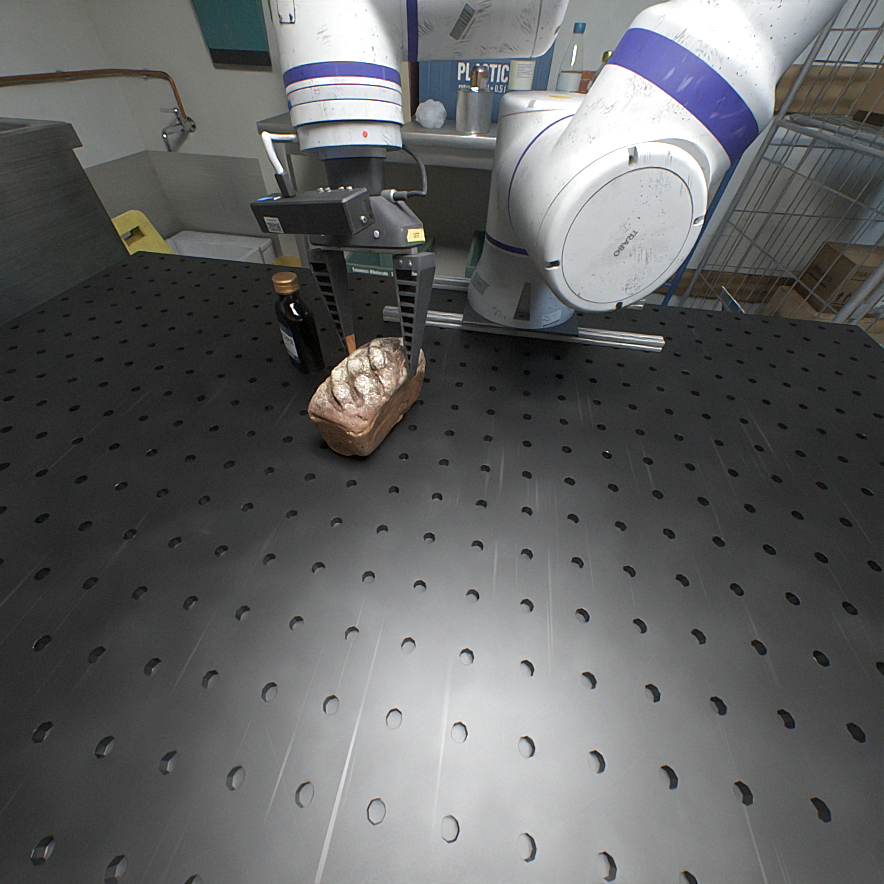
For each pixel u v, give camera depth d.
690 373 0.606
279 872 0.235
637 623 0.351
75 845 0.241
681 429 0.517
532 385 0.573
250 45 1.415
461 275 1.954
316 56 0.283
